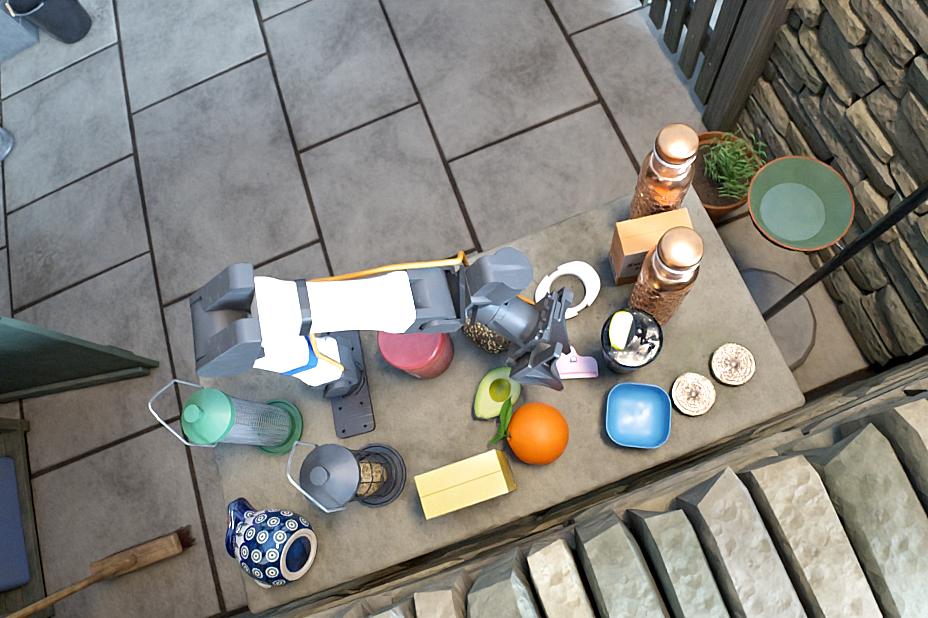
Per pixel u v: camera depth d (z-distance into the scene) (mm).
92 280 2080
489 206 1924
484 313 742
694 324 951
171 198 2125
